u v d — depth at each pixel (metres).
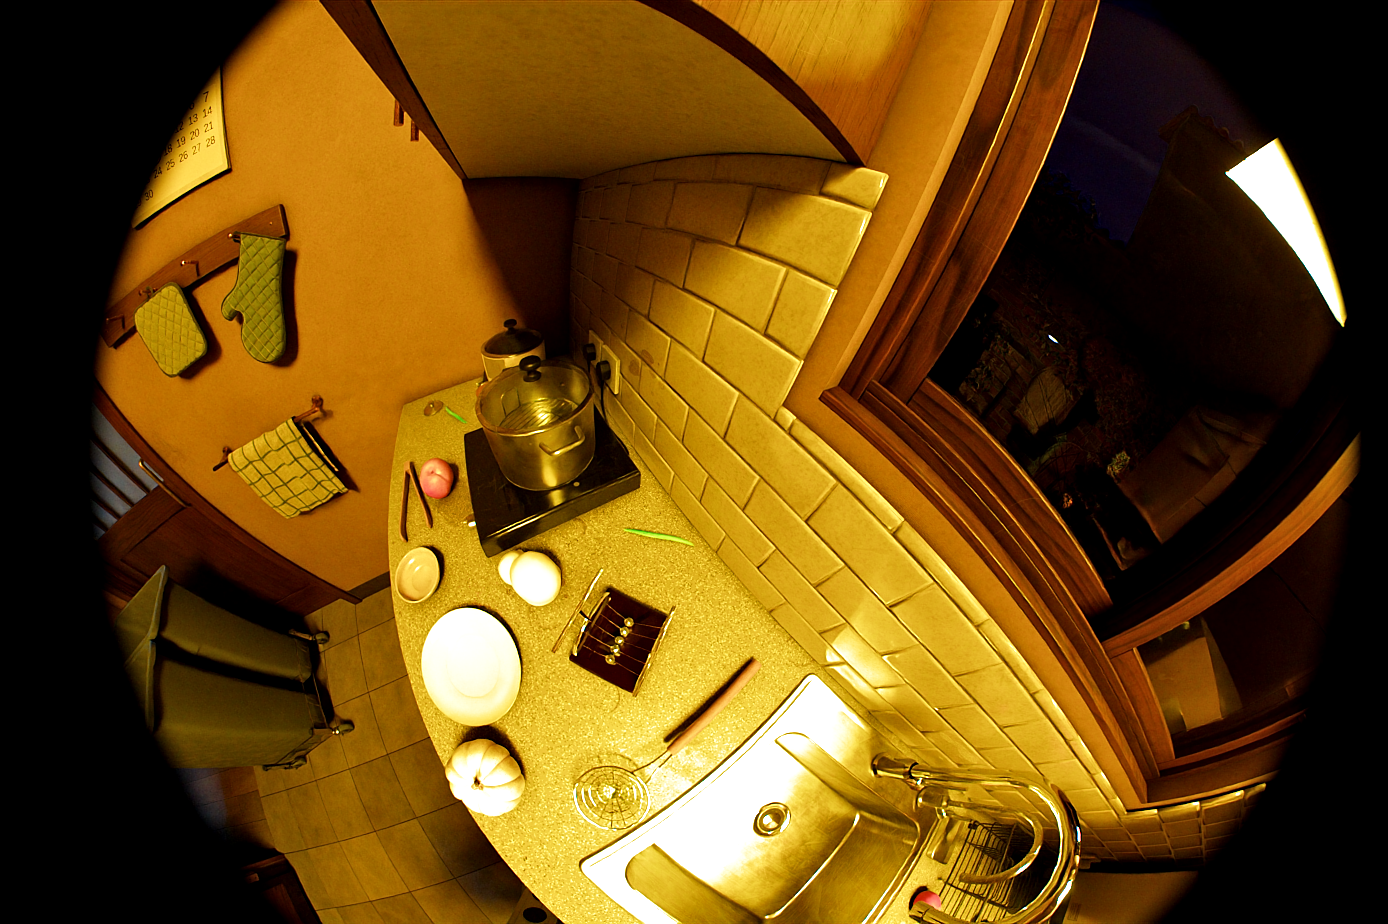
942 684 0.205
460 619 0.252
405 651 0.175
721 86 0.067
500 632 0.270
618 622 0.353
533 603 0.312
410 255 0.261
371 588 0.534
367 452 0.399
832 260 0.179
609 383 0.574
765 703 0.326
